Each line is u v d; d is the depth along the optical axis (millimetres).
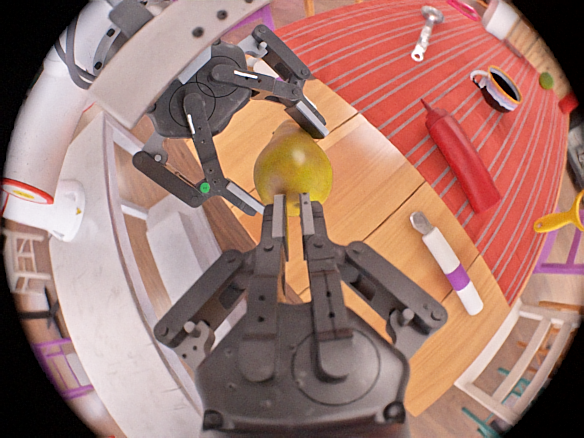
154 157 130
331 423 52
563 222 200
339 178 322
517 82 374
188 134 133
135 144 566
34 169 85
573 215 174
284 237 117
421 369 256
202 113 126
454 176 316
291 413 56
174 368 298
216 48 121
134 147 572
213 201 1109
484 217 299
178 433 243
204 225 943
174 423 249
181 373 306
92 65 77
